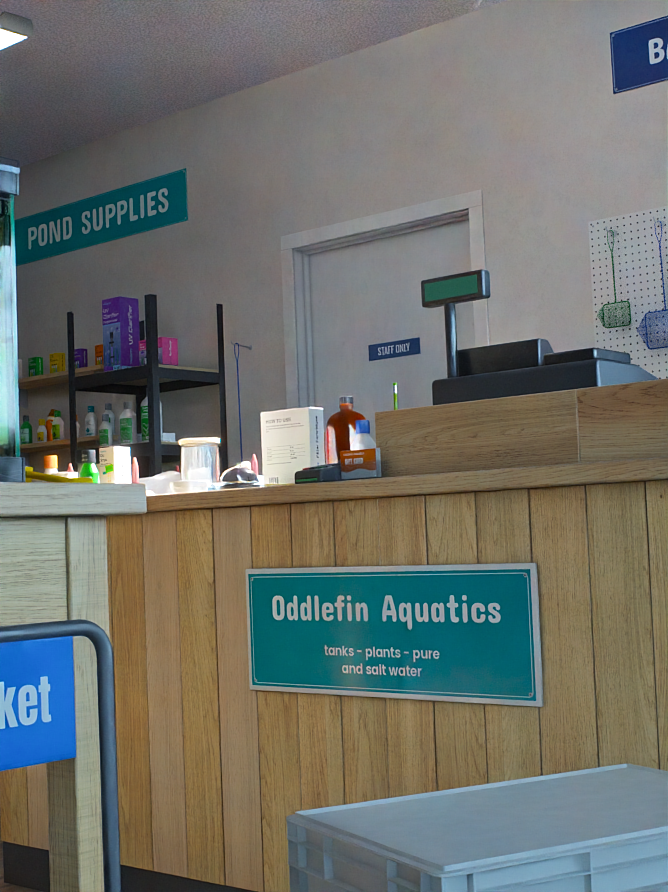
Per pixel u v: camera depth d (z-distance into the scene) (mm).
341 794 2536
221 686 2752
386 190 5337
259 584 2676
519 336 4917
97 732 1379
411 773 2430
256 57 5481
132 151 6341
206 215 6003
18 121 6175
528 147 4910
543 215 4862
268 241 5751
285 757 2632
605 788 1927
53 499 1321
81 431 6537
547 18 4868
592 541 2203
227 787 2734
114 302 5914
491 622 2317
